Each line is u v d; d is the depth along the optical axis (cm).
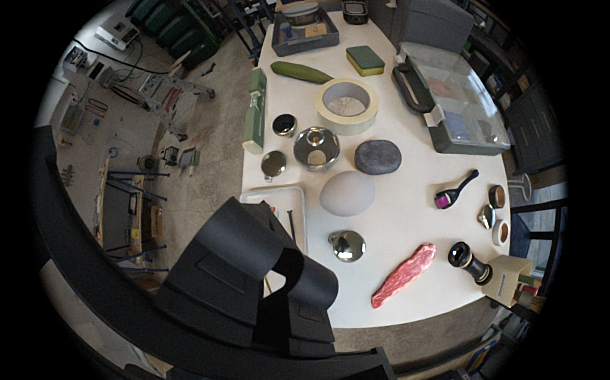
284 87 30.4
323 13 30.4
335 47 29.0
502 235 12.2
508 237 10.5
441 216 18.6
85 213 62.5
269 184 27.5
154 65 126.3
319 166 23.3
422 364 47.8
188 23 100.3
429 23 11.3
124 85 90.8
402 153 22.0
